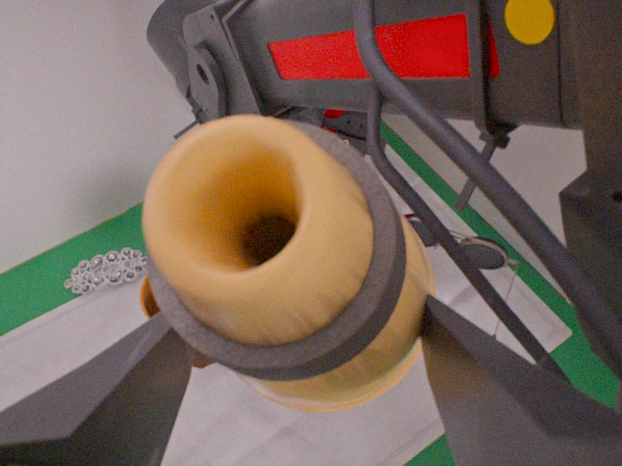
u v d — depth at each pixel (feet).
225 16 0.731
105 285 1.702
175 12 1.084
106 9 1.299
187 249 0.199
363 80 0.557
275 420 1.486
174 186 0.202
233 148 0.207
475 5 0.370
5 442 0.197
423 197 1.895
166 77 1.562
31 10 1.199
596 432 0.232
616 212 0.316
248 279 0.185
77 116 1.484
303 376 0.262
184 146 0.203
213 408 1.510
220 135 0.201
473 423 0.307
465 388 0.315
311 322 0.225
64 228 1.792
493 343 0.317
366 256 0.235
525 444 0.250
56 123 1.462
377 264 0.240
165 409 0.341
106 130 1.581
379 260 0.240
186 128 1.184
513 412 0.259
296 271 0.185
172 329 0.343
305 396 0.356
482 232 1.810
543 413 0.246
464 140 0.379
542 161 1.449
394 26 0.471
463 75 0.434
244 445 1.452
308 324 0.225
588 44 0.270
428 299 0.388
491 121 0.433
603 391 1.506
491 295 0.467
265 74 0.761
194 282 0.189
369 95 0.544
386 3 0.457
